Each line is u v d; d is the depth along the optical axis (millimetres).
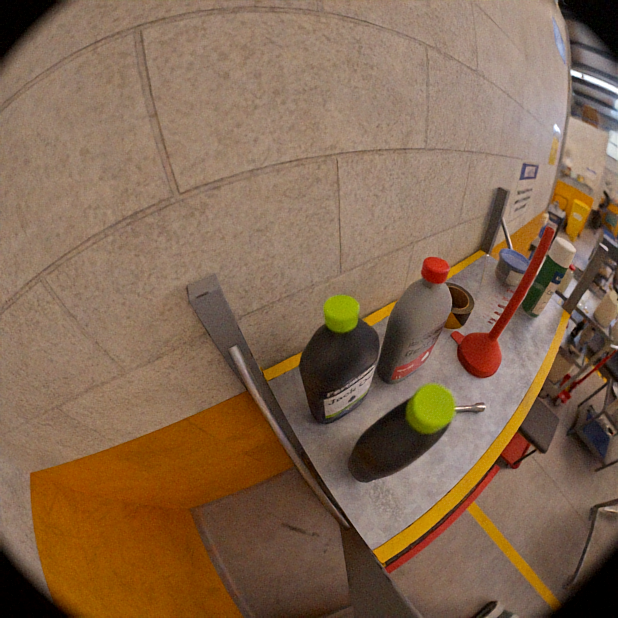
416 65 207
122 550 349
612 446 572
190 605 331
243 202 248
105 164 141
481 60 219
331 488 275
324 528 974
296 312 405
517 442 1015
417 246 475
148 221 202
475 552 629
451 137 328
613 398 620
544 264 369
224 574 709
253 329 377
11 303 128
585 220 2816
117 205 172
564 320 408
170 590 344
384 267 457
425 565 673
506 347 398
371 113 242
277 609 545
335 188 295
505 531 651
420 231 449
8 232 97
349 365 240
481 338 367
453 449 284
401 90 231
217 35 111
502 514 753
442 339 443
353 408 353
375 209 353
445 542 755
